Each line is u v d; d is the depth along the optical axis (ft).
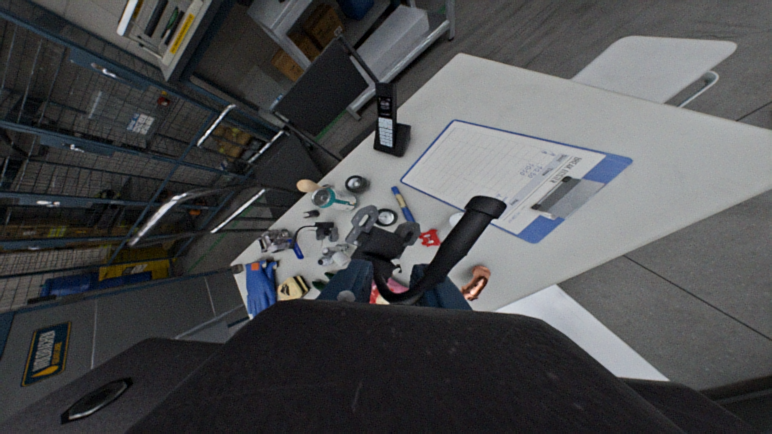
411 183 1.290
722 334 1.939
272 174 4.627
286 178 4.332
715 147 0.733
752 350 1.849
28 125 3.091
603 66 1.876
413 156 1.336
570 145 0.932
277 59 4.577
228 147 5.631
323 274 1.526
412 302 0.197
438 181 1.205
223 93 5.233
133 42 3.770
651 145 0.813
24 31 3.125
